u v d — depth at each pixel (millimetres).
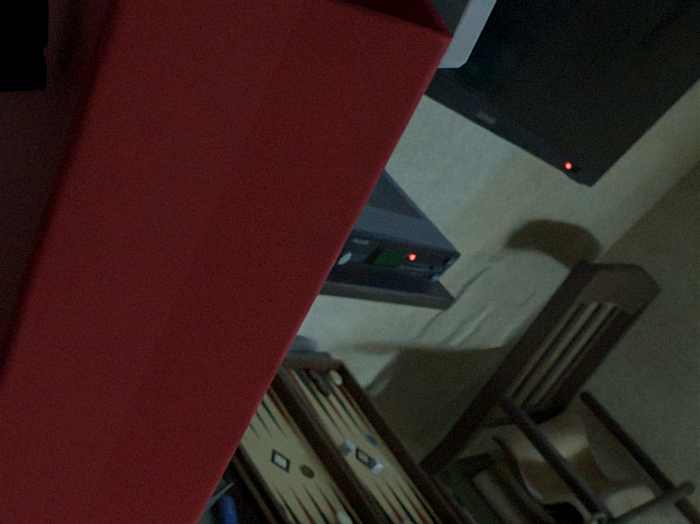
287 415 1350
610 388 2233
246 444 1219
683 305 2173
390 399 2109
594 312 1944
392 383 2036
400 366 1985
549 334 1745
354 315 1639
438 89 799
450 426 2416
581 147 1083
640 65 1013
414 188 1422
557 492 1856
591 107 1017
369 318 1690
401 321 1796
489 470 1838
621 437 2132
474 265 1811
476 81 827
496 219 1707
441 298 1066
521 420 1735
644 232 2232
